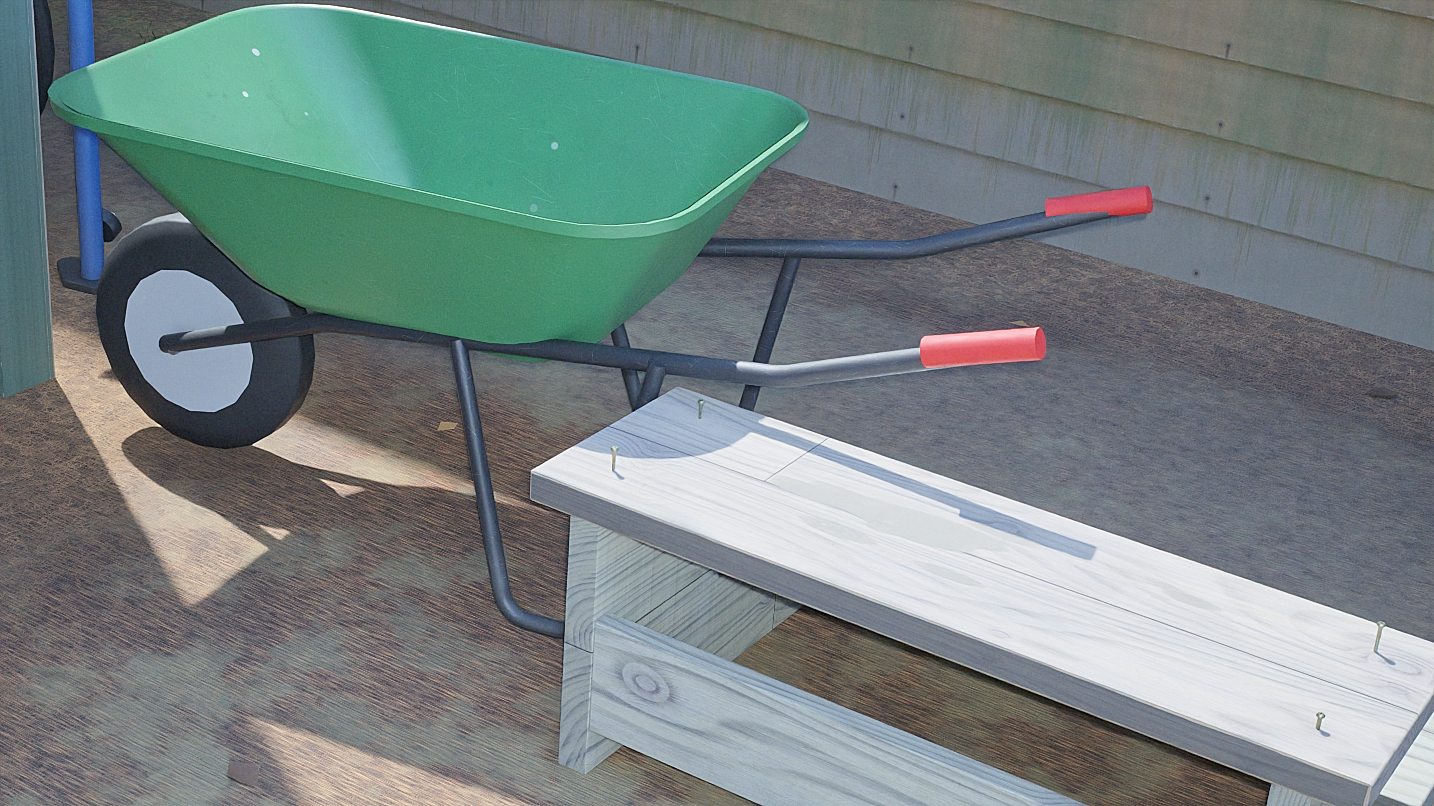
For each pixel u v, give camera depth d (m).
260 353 2.992
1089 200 2.748
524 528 2.968
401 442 3.174
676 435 2.447
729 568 2.239
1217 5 3.782
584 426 3.264
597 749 2.471
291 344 2.983
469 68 3.055
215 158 2.597
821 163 4.322
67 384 3.268
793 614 2.813
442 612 2.756
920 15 4.102
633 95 2.974
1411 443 3.418
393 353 3.451
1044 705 2.660
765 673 2.681
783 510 2.304
